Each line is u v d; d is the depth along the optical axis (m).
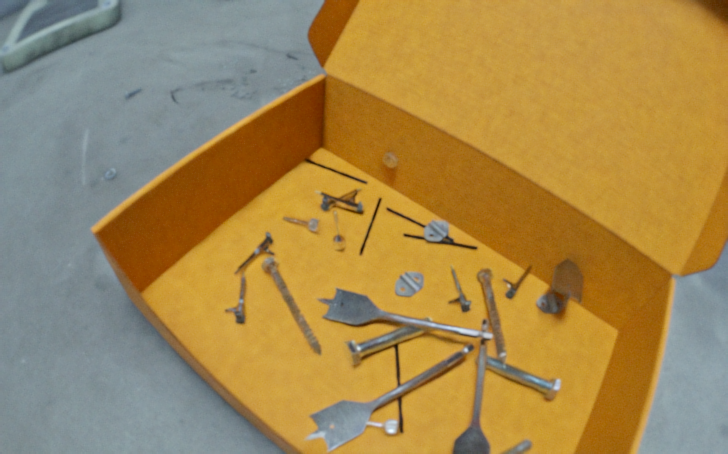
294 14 0.750
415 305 0.373
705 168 0.284
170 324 0.326
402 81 0.389
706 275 0.446
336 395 0.311
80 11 0.644
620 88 0.313
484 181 0.382
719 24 0.260
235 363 0.315
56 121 0.483
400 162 0.432
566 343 0.362
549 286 0.403
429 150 0.400
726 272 0.456
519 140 0.351
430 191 0.431
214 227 0.394
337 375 0.322
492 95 0.358
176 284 0.352
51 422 0.242
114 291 0.337
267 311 0.350
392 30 0.390
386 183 0.463
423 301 0.376
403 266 0.398
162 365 0.303
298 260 0.388
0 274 0.314
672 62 0.289
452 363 0.320
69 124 0.480
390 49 0.391
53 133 0.465
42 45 0.598
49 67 0.586
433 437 0.296
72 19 0.626
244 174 0.394
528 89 0.345
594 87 0.322
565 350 0.357
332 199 0.423
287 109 0.397
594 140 0.326
